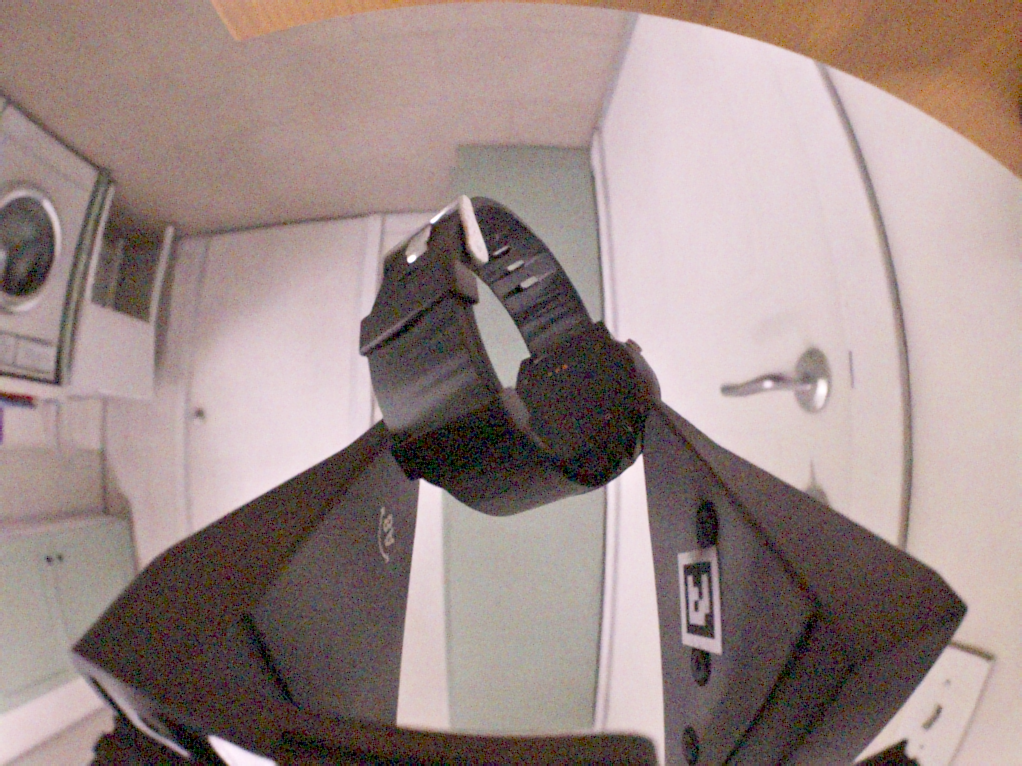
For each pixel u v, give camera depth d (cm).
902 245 25.7
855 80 25.9
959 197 18.3
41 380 104.0
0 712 48.0
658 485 8.9
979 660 13.2
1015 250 14.0
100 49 61.0
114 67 70.5
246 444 183.3
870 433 29.5
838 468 35.7
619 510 121.1
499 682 127.0
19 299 82.4
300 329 189.2
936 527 21.7
